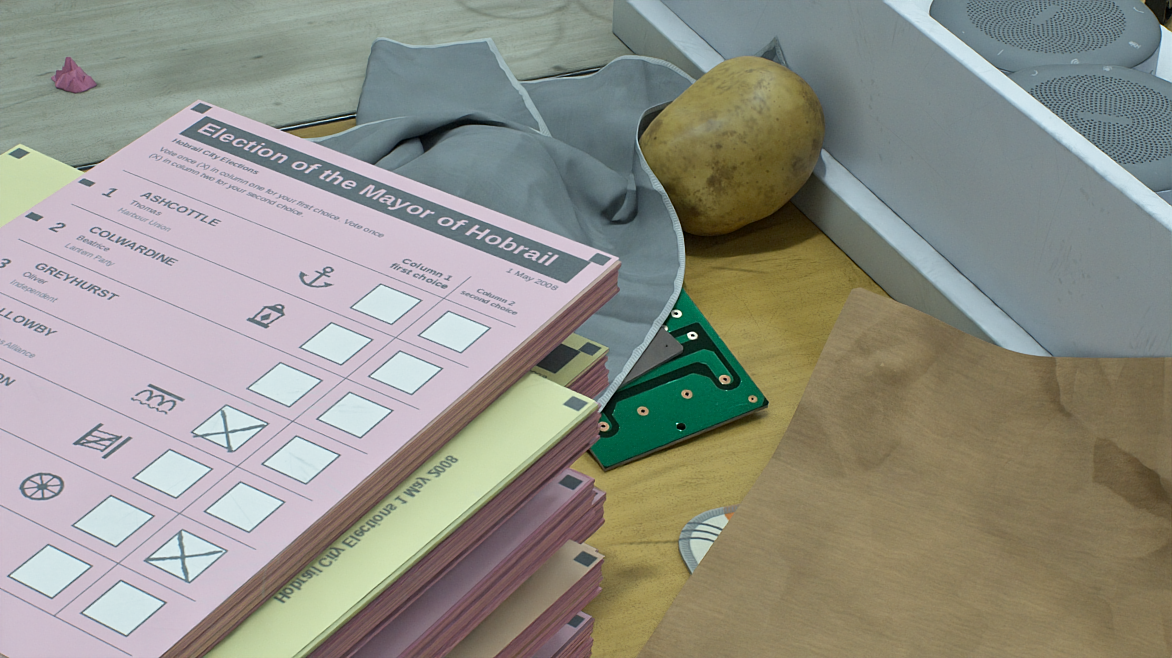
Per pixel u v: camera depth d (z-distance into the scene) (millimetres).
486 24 1432
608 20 1439
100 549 803
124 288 925
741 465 1104
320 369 887
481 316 916
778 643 1004
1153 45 1298
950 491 1086
